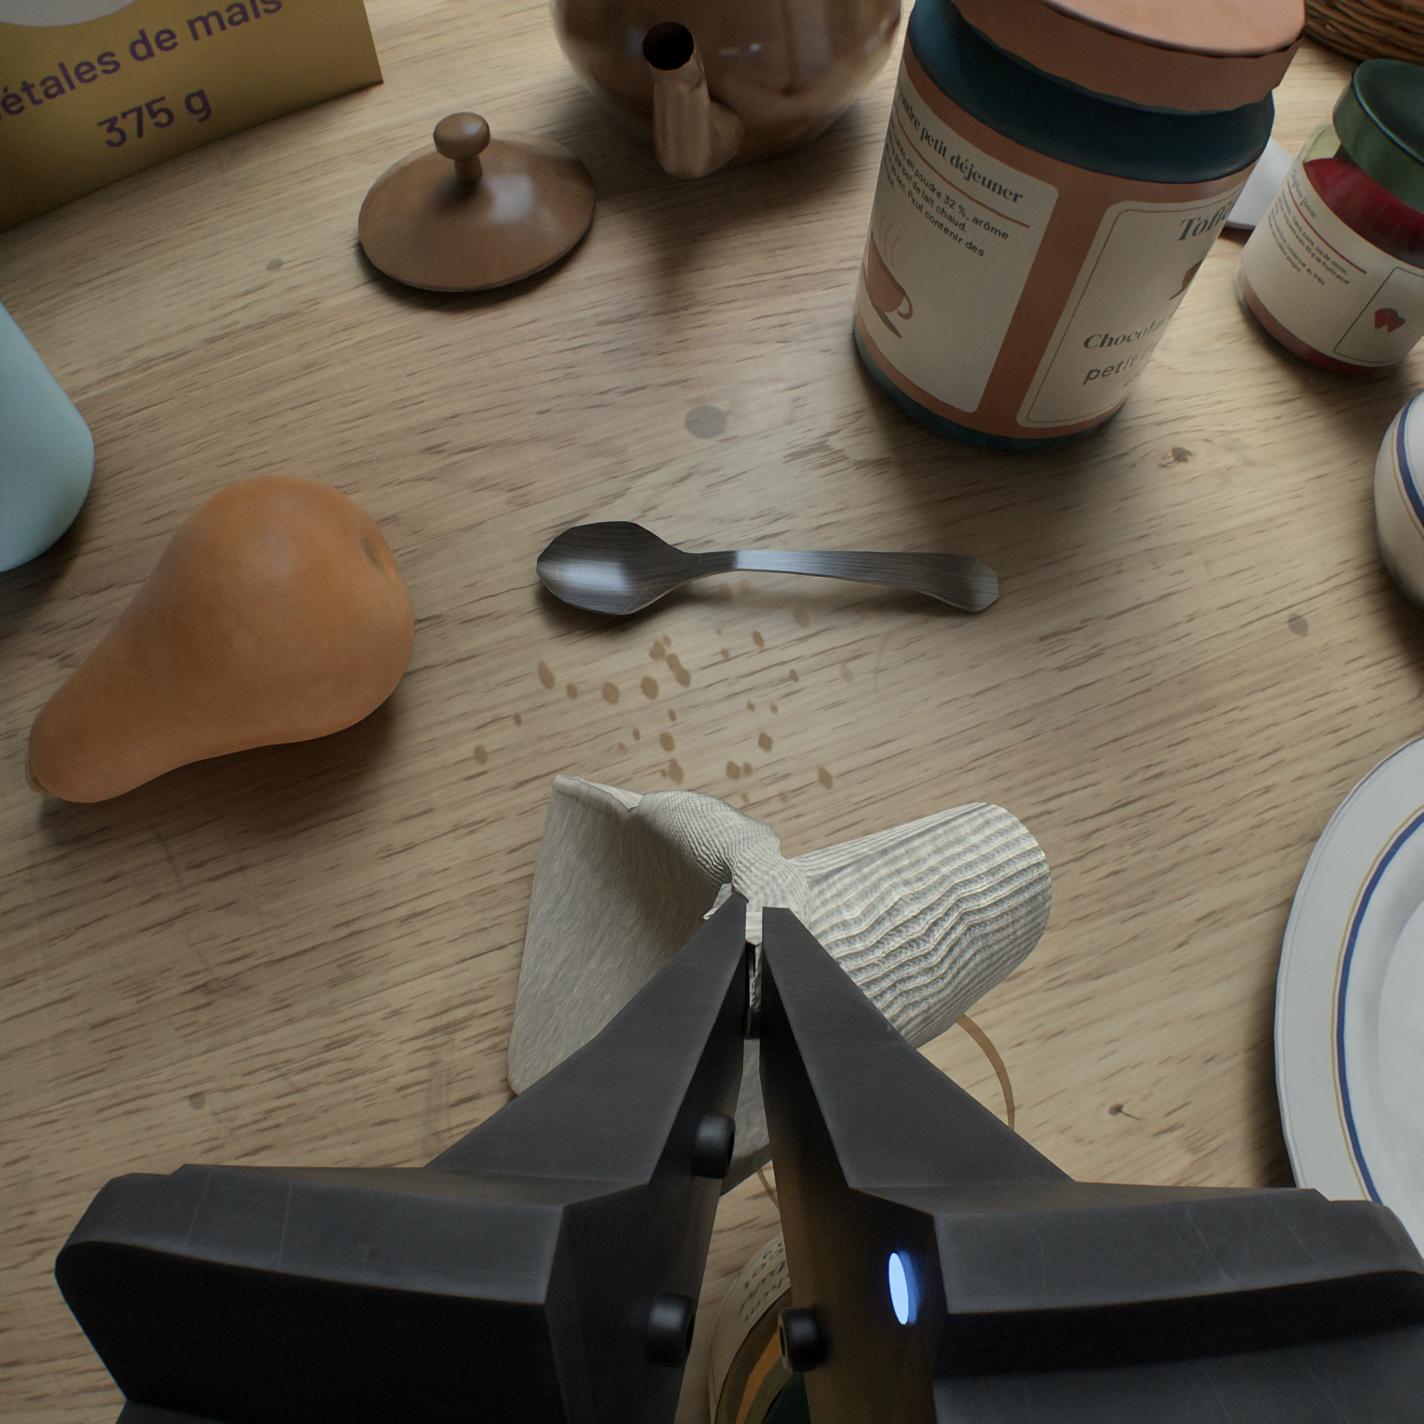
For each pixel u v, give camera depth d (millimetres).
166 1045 238
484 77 384
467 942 253
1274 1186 236
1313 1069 232
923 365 292
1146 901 265
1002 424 299
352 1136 233
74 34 295
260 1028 242
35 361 253
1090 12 182
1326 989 240
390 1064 241
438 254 324
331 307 331
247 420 312
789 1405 133
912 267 268
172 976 245
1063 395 285
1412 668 297
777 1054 99
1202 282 356
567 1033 202
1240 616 300
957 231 244
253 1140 231
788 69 307
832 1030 89
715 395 322
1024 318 257
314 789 267
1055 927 262
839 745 278
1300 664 295
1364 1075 234
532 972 225
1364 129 265
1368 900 249
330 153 364
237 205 351
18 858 254
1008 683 288
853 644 290
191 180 357
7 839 255
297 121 372
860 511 307
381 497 302
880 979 128
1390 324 307
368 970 249
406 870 260
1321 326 320
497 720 277
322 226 347
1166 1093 246
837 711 282
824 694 284
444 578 292
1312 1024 236
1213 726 286
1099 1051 249
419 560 294
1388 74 273
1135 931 262
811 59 307
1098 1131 242
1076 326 257
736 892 122
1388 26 404
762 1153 157
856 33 308
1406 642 301
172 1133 230
